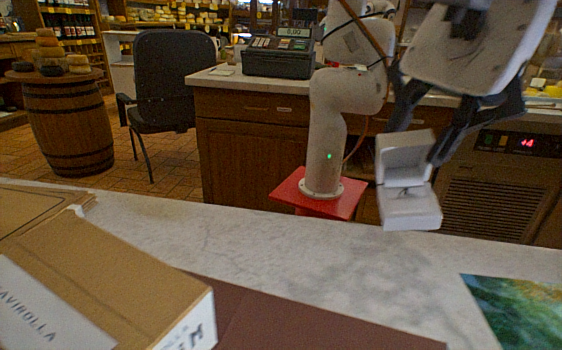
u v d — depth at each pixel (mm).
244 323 314
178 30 1966
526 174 1460
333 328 314
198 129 1591
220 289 352
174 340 230
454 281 382
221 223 465
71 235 306
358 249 427
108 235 309
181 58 2051
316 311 332
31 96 2069
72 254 283
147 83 2016
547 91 1918
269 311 329
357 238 449
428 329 319
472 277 389
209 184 1746
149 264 276
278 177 1653
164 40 1928
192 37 2014
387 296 356
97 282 255
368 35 620
